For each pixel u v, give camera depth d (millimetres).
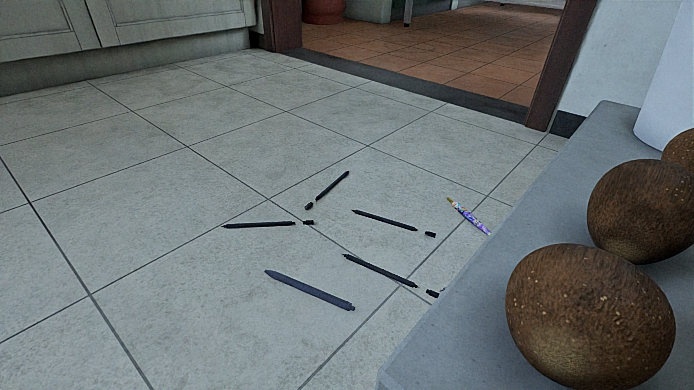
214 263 521
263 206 636
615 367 212
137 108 986
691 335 308
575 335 217
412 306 468
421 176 735
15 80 1038
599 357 212
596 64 801
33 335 420
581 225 428
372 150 822
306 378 387
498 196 683
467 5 2904
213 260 526
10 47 967
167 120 927
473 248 562
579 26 782
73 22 1045
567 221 434
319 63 1406
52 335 420
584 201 470
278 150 809
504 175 747
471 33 1994
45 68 1077
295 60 1434
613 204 347
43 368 388
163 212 615
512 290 265
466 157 807
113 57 1199
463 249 560
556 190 489
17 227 573
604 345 212
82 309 451
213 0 1330
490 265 370
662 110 578
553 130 916
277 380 384
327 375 390
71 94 1059
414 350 289
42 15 994
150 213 611
